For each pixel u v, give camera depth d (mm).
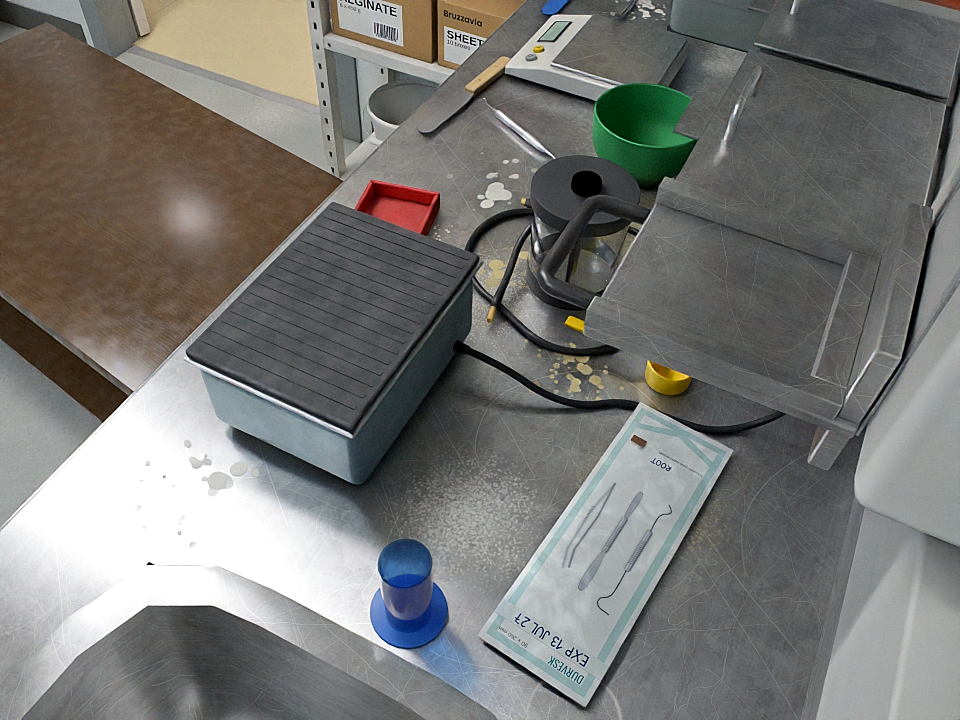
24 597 608
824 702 427
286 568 632
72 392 1643
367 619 608
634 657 597
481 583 630
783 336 422
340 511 665
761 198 663
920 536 383
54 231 1535
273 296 670
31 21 2801
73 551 634
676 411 742
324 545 645
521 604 610
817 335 423
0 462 1720
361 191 926
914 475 335
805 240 458
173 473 682
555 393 751
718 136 716
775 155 702
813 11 872
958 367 293
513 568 639
